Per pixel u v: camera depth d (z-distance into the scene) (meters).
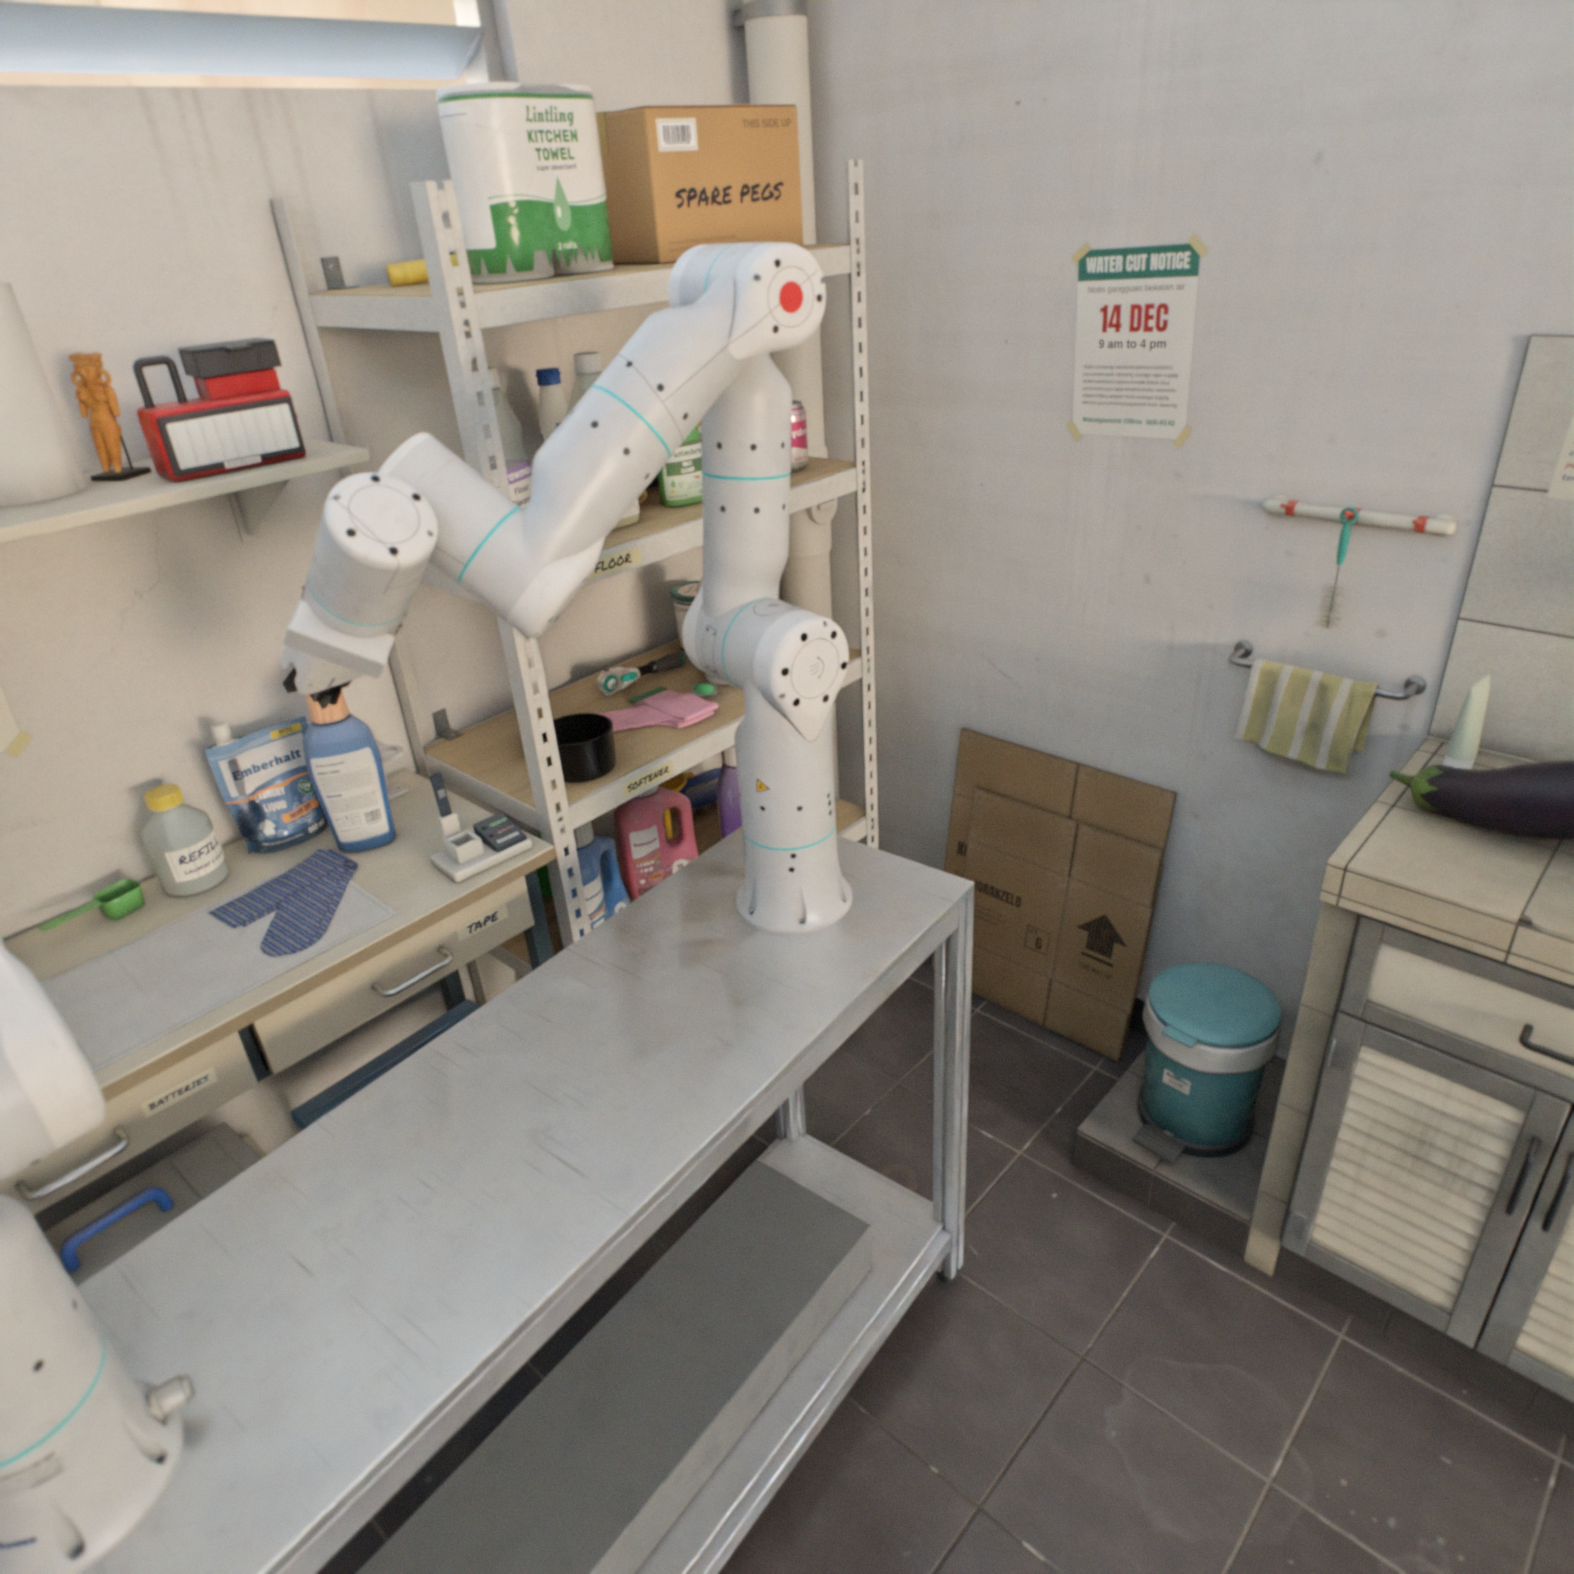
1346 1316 1.779
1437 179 1.447
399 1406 0.888
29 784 1.481
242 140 1.446
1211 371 1.741
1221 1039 1.820
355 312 1.452
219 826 1.693
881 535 2.340
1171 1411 1.662
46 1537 0.782
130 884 1.562
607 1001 1.321
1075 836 2.255
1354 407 1.622
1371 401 1.604
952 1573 1.489
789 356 2.136
